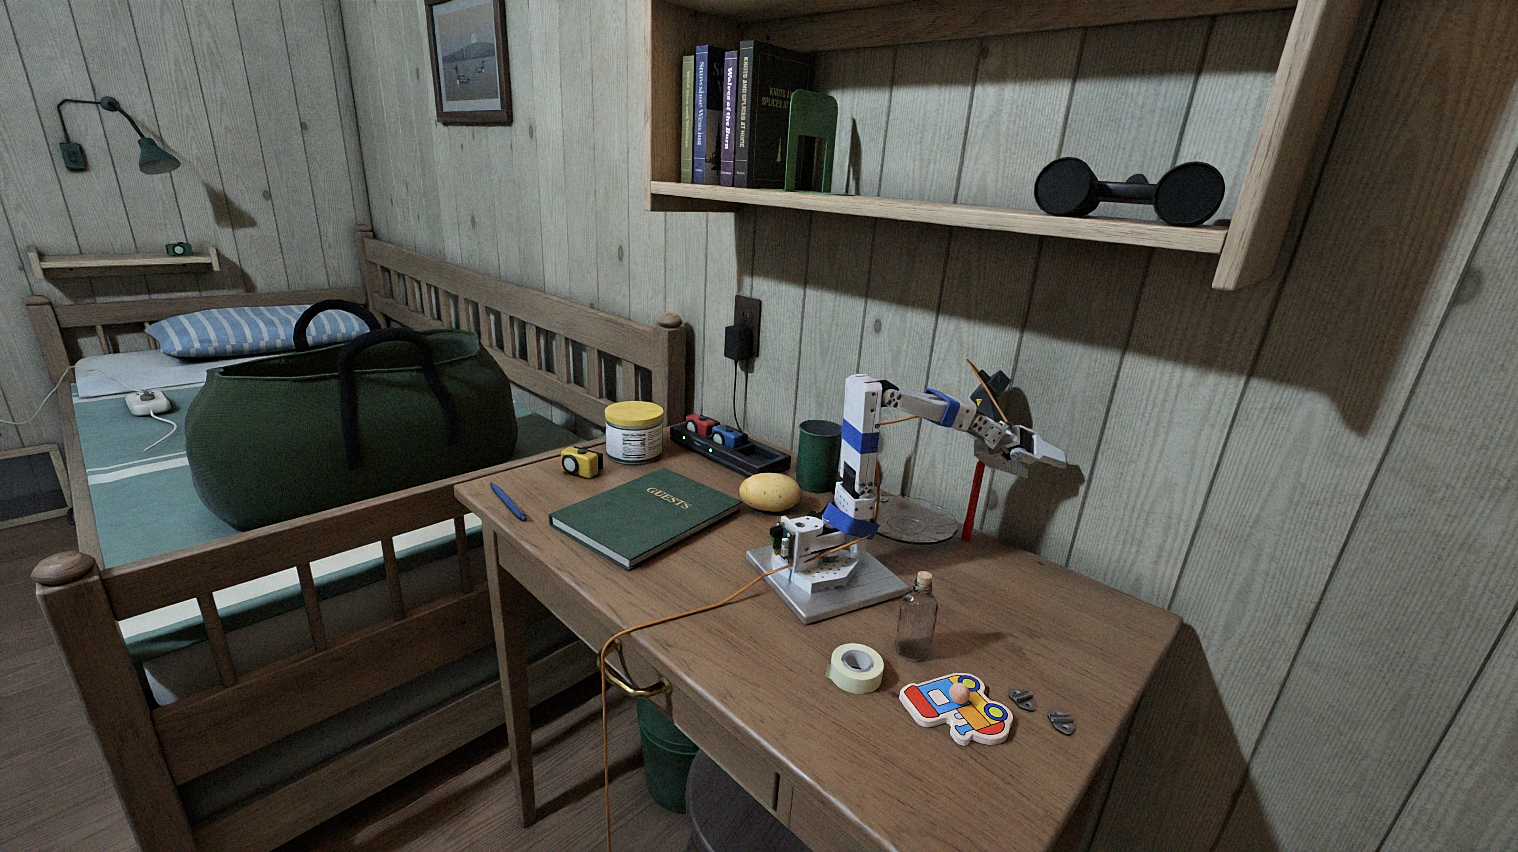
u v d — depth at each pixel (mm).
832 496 1085
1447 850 719
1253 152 542
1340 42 589
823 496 1083
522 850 1255
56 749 1395
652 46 1014
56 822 1248
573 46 1490
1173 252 775
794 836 842
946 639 760
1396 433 676
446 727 1342
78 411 1660
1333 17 529
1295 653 778
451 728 1352
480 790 1369
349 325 2347
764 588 831
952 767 592
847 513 818
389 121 2326
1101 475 888
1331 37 549
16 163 1968
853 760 592
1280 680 795
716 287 1336
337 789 1210
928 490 1087
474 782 1385
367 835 1264
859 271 1087
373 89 2364
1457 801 704
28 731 1432
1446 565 670
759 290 1254
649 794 1385
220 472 1094
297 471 1145
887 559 914
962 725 628
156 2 2077
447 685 1370
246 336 2138
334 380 1173
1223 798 870
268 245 2460
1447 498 658
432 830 1281
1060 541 949
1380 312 663
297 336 1311
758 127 993
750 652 718
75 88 2008
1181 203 618
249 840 1121
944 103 926
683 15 1037
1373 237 654
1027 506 972
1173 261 777
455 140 2001
